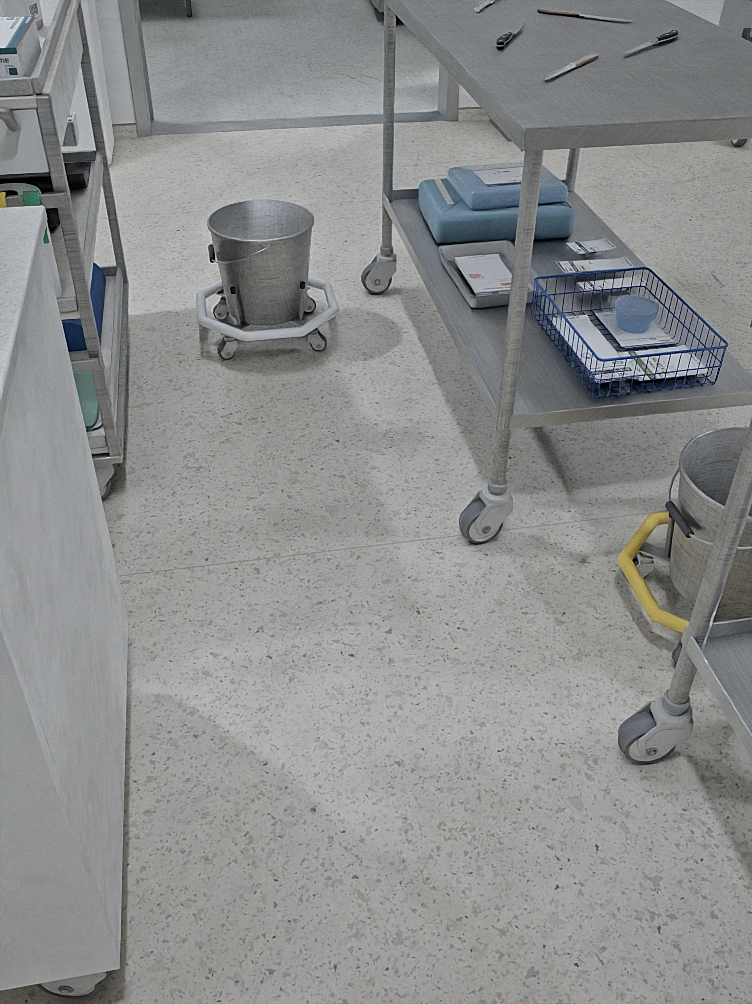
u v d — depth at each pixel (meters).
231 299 2.663
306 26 5.953
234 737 1.671
